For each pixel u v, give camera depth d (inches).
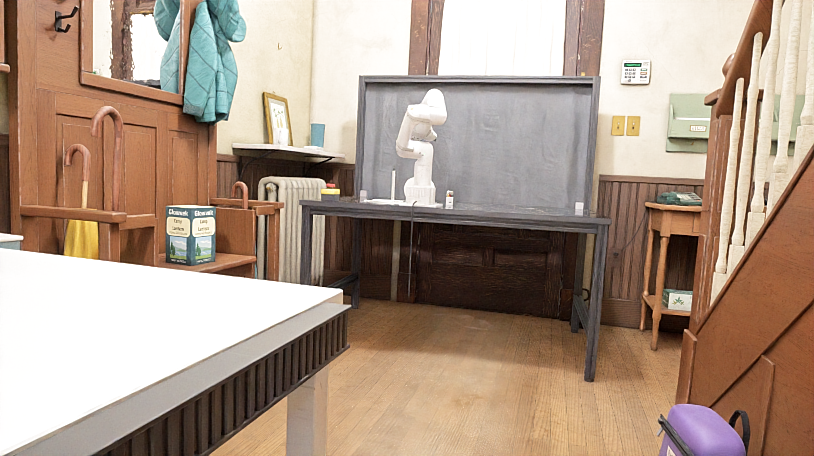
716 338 58.76
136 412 10.46
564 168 113.50
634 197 117.50
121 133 58.49
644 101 115.62
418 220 89.86
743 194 55.68
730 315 54.91
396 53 130.60
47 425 9.48
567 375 88.04
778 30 49.72
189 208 74.89
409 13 128.82
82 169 65.79
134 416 10.29
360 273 137.62
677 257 116.02
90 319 16.18
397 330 109.73
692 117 112.74
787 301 42.04
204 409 11.86
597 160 119.47
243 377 13.33
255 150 113.54
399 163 122.82
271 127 115.87
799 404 39.06
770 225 46.53
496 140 116.54
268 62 116.71
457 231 130.42
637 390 82.65
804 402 38.33
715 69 111.08
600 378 87.28
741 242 56.17
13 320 15.62
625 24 115.34
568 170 113.31
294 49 127.63
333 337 18.83
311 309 19.27
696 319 67.06
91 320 16.08
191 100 85.85
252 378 13.75
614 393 81.07
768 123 50.50
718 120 64.27
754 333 48.21
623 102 116.86
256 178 114.86
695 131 109.86
